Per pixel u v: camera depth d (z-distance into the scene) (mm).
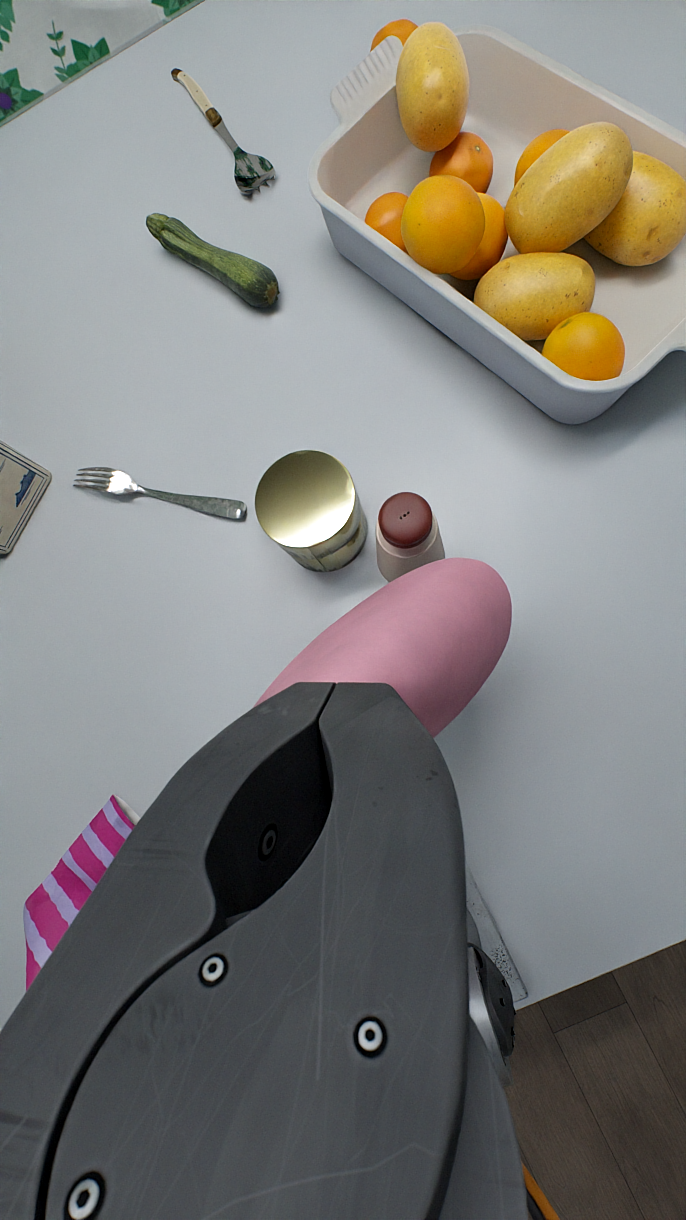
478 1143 60
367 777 100
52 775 476
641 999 1080
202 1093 57
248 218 537
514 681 419
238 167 545
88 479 505
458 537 445
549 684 414
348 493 380
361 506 424
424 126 410
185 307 533
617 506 426
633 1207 1023
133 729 470
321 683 145
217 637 469
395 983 65
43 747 482
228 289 527
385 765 103
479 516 445
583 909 385
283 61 563
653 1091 1050
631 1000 1083
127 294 549
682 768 388
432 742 110
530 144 427
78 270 566
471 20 529
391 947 69
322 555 405
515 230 406
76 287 563
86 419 532
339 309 501
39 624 504
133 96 594
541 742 408
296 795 123
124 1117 56
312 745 125
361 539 440
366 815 90
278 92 557
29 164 606
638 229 403
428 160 500
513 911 393
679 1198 1012
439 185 368
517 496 442
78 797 469
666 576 411
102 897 81
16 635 506
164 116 581
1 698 498
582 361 381
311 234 520
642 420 434
